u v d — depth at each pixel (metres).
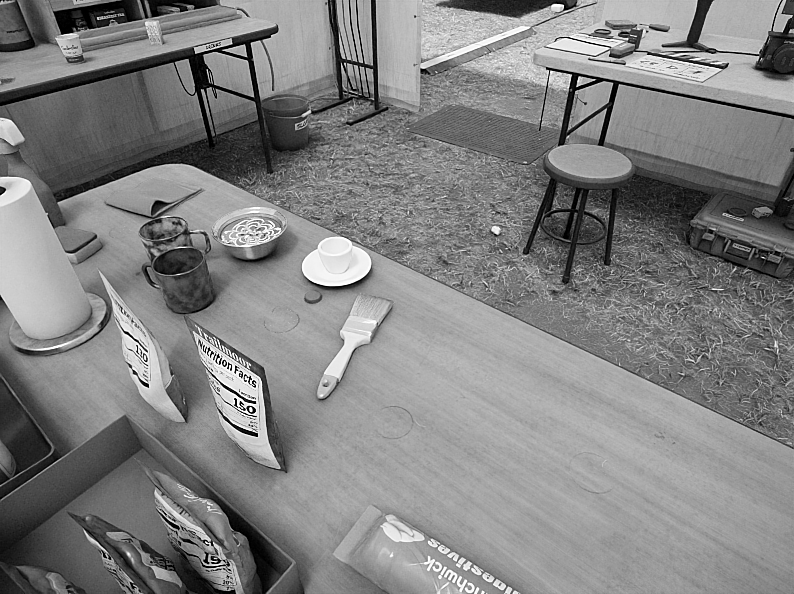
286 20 3.462
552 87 4.040
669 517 0.593
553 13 6.095
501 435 0.680
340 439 0.677
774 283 2.105
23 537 0.576
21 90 1.801
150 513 0.598
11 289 0.744
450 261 2.259
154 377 0.639
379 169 2.957
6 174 2.582
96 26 2.342
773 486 0.621
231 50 3.242
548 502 0.608
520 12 6.083
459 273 2.192
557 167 1.934
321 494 0.618
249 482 0.630
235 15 2.592
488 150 3.136
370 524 0.557
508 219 2.526
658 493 0.615
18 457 0.655
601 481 0.628
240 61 3.320
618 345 1.855
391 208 2.616
